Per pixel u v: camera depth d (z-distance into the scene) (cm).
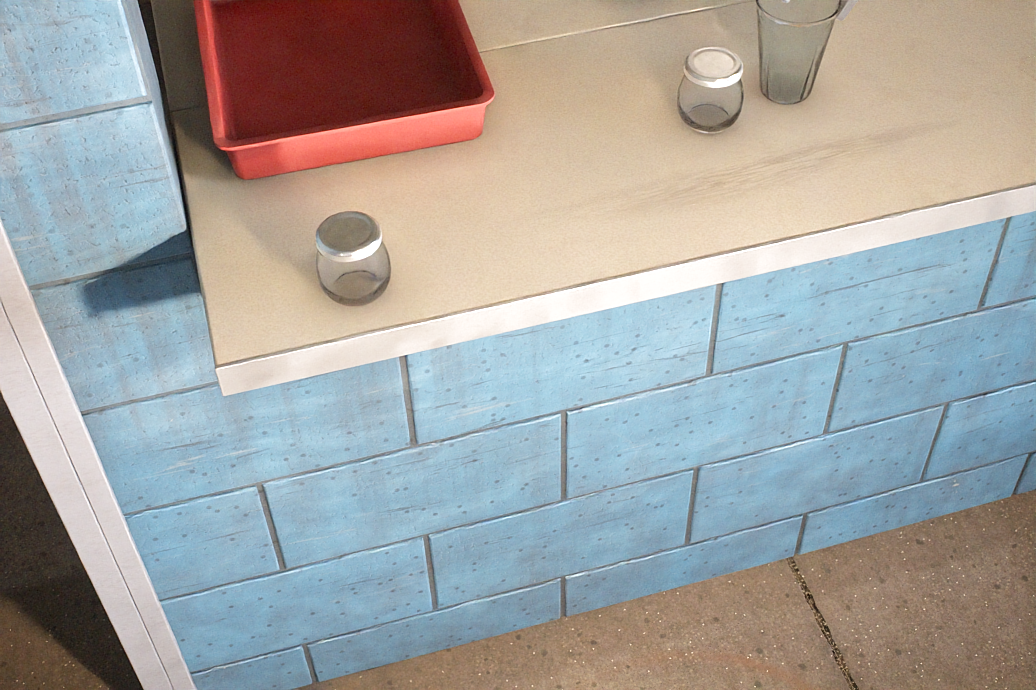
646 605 215.6
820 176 138.9
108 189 130.4
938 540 222.3
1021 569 217.8
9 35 115.8
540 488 186.7
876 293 176.4
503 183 139.6
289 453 166.3
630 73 152.0
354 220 125.1
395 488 177.4
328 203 138.2
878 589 216.2
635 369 173.6
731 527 208.6
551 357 167.2
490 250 132.7
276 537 178.6
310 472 170.7
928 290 179.1
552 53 155.1
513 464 180.9
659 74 151.7
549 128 145.6
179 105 150.4
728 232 133.5
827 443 199.1
